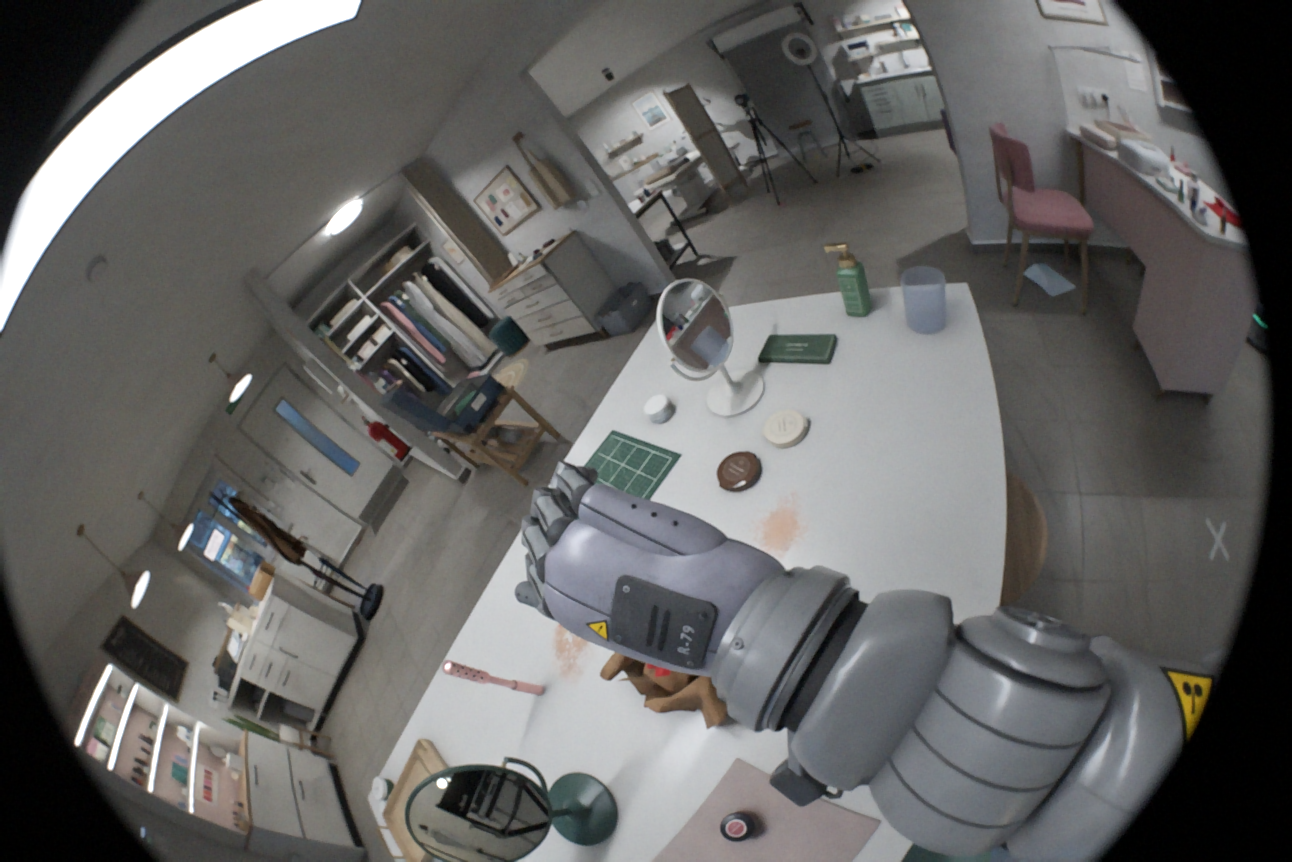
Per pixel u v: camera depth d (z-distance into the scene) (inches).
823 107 135.21
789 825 7.53
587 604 5.40
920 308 20.90
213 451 91.31
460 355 177.90
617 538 5.54
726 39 121.58
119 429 26.72
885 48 88.53
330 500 137.14
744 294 93.10
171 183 14.86
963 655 2.11
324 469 135.45
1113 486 16.59
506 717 18.14
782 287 85.51
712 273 112.44
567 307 115.73
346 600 113.41
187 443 75.89
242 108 17.99
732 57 132.66
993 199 40.19
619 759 13.44
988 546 10.50
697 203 174.42
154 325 29.26
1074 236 21.75
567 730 15.89
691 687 12.71
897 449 16.57
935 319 19.51
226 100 13.87
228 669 55.58
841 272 22.38
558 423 102.57
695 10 90.31
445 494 116.58
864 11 75.57
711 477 23.18
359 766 49.78
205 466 88.29
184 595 60.96
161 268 23.61
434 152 99.92
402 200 130.16
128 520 37.96
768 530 18.46
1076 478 21.82
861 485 16.77
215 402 89.04
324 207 73.43
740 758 11.05
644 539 5.29
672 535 5.18
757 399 24.92
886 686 2.50
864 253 75.10
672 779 11.59
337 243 108.32
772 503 19.42
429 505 119.03
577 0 43.86
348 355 141.28
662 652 4.77
